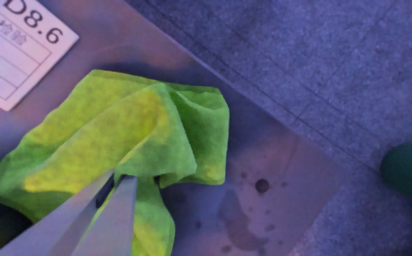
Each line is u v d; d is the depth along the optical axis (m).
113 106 0.159
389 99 1.086
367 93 1.077
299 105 1.064
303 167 0.196
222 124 0.170
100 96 0.166
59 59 0.172
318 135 1.088
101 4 0.170
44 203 0.179
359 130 1.096
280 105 1.058
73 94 0.166
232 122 0.187
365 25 1.038
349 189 1.129
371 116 1.091
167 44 0.176
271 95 1.050
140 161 0.149
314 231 1.145
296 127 1.076
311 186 0.198
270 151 0.192
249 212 0.198
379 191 1.138
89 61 0.174
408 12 1.043
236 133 0.188
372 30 1.043
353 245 1.164
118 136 0.160
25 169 0.173
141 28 0.173
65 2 0.169
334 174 0.198
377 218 1.154
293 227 0.202
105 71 0.164
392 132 1.106
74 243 0.112
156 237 0.160
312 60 1.042
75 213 0.115
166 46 0.176
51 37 0.169
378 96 1.081
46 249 0.096
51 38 0.169
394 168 1.051
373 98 1.081
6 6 0.165
